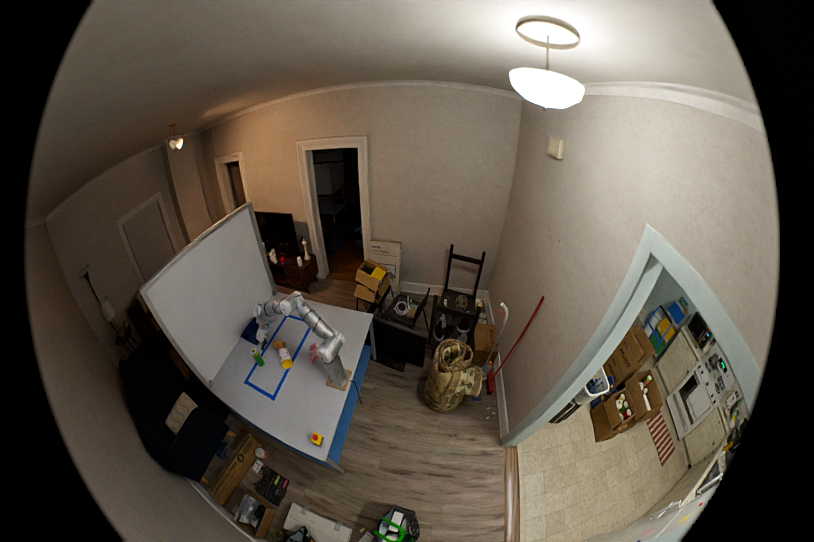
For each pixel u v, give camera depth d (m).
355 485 1.326
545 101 0.559
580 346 0.936
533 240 1.810
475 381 1.631
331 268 3.969
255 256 1.956
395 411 1.980
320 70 1.372
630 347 1.524
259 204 3.260
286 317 2.023
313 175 2.991
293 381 1.476
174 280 0.989
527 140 1.933
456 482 1.348
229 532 0.457
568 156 1.195
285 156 2.786
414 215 2.911
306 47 0.819
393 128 2.424
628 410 1.110
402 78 1.997
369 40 0.859
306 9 0.453
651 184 0.475
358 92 2.266
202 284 1.276
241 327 1.743
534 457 1.389
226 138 2.743
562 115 1.206
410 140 2.462
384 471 1.461
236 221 1.647
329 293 3.427
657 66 0.209
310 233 3.291
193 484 0.687
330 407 1.348
